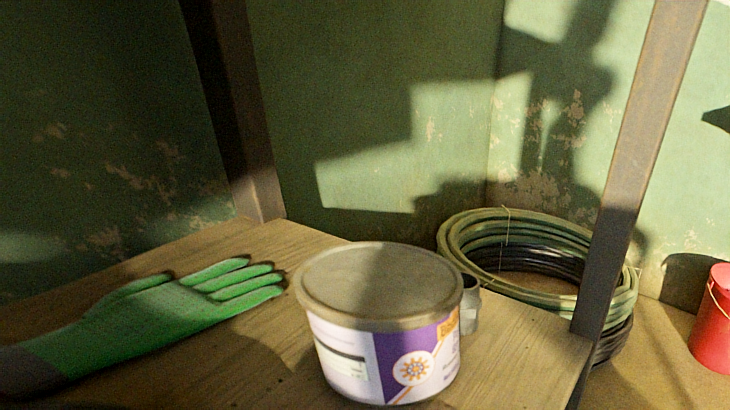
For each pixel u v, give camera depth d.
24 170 0.254
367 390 0.306
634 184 0.368
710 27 0.827
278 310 0.355
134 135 0.313
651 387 0.982
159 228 0.368
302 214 0.558
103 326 0.262
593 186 1.102
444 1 0.652
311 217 0.577
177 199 0.376
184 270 0.345
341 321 0.256
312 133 0.517
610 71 0.909
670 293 1.301
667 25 0.283
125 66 0.286
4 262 0.260
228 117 0.353
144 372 0.264
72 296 0.280
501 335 0.445
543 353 0.448
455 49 0.746
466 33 0.755
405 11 0.579
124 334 0.263
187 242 0.372
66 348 0.240
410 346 0.295
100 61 0.270
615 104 0.957
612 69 0.906
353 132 0.591
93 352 0.247
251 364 0.306
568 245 1.085
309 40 0.448
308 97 0.486
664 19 0.280
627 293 0.861
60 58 0.251
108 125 0.291
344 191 0.624
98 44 0.266
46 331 0.252
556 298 0.761
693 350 1.139
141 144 0.321
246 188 0.406
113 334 0.260
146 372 0.265
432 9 0.634
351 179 0.628
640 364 1.034
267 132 0.394
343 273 0.286
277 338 0.333
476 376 0.388
